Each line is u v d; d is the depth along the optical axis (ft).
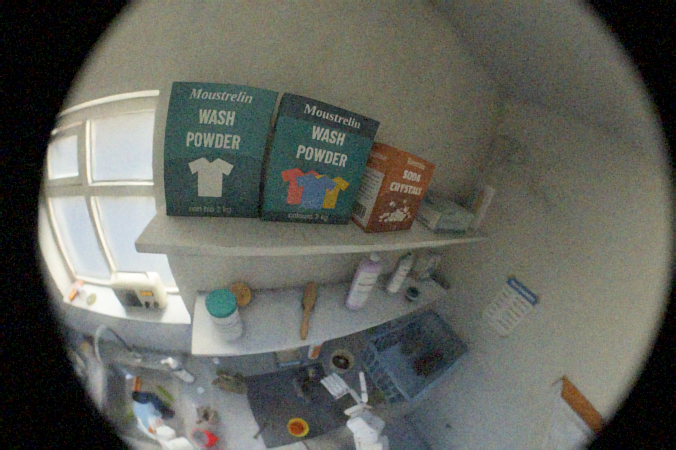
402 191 1.361
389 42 1.206
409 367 2.925
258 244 0.867
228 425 1.094
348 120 1.006
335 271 2.381
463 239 2.023
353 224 1.441
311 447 1.252
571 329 1.264
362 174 1.240
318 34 0.957
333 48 1.078
